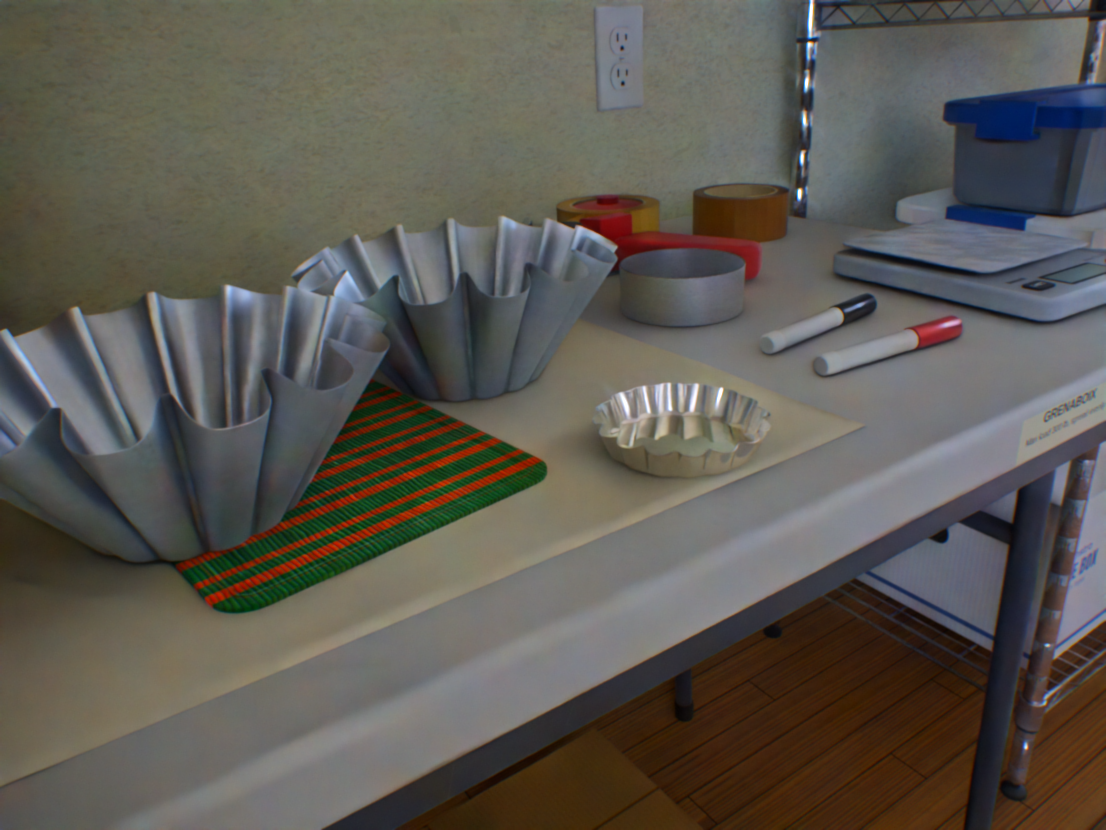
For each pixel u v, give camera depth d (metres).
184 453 0.360
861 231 0.970
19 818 0.274
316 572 0.389
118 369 0.489
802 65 1.118
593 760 1.212
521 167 0.998
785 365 0.602
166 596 0.383
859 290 0.759
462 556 0.400
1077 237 0.935
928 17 1.311
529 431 0.523
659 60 1.060
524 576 0.383
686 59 1.083
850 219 1.353
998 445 0.506
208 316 0.512
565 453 0.493
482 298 0.492
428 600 0.370
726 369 0.601
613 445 0.468
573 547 0.402
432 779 0.359
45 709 0.320
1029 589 0.753
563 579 0.379
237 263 0.853
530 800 1.155
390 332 0.518
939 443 0.481
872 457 0.469
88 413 0.471
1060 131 0.947
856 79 1.265
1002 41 1.432
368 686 0.322
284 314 0.483
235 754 0.294
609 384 0.586
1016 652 0.781
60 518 0.363
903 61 1.310
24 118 0.721
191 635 0.356
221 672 0.334
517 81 0.962
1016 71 1.479
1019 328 0.646
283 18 0.809
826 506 0.430
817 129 1.251
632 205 0.912
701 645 0.435
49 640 0.358
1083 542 1.076
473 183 0.970
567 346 0.663
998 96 1.093
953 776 1.185
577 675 0.361
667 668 0.425
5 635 0.363
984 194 1.055
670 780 1.204
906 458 0.467
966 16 1.361
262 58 0.809
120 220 0.784
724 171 1.175
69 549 0.425
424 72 0.900
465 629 0.350
